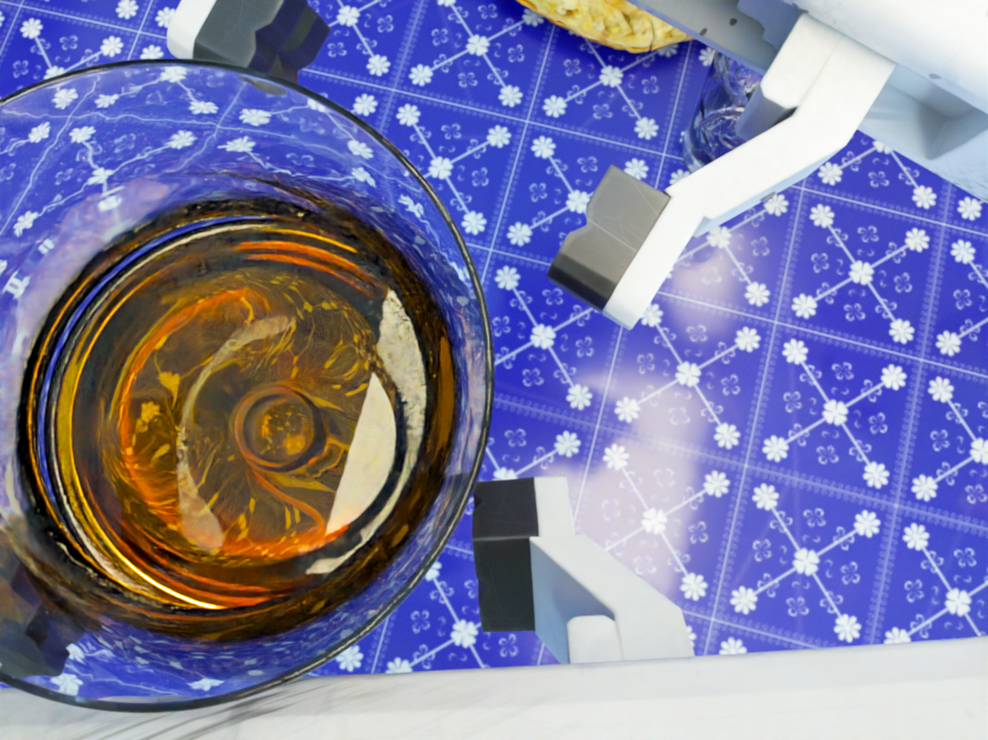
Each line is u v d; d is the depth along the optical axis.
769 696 0.073
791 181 0.117
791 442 0.440
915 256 0.458
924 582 0.424
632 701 0.074
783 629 0.421
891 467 0.436
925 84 0.117
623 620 0.094
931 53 0.097
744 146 0.106
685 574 0.428
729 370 0.448
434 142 0.478
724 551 0.430
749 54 0.126
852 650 0.078
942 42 0.096
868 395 0.443
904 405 0.442
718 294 0.456
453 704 0.076
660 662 0.079
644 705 0.074
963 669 0.074
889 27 0.097
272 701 0.078
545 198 0.470
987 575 0.424
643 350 0.451
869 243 0.460
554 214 0.468
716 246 0.462
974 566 0.425
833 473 0.436
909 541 0.428
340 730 0.074
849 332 0.450
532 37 0.490
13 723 0.077
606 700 0.075
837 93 0.104
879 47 0.101
